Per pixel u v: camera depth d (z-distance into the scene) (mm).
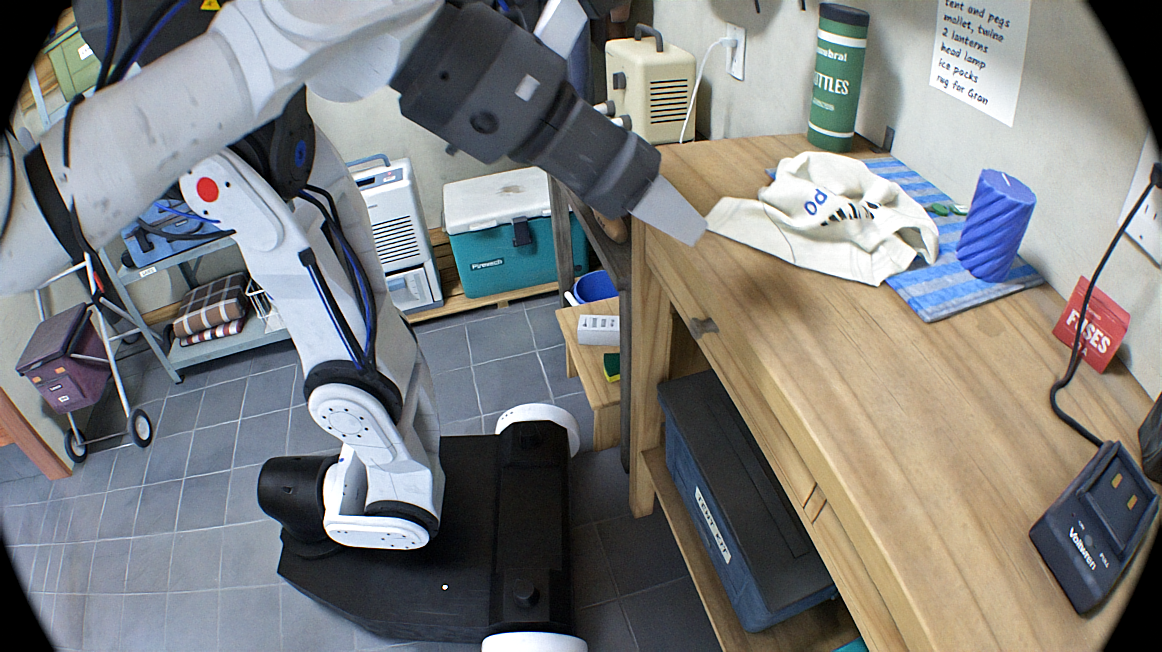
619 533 1188
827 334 412
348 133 1722
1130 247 317
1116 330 312
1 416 1012
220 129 208
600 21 1355
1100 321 328
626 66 1119
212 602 1029
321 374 643
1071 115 349
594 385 1231
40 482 1248
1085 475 243
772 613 585
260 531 1198
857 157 661
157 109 173
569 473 1150
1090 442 293
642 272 736
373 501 889
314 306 585
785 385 376
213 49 188
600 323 1309
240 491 1289
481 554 990
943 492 294
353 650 980
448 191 1715
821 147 672
